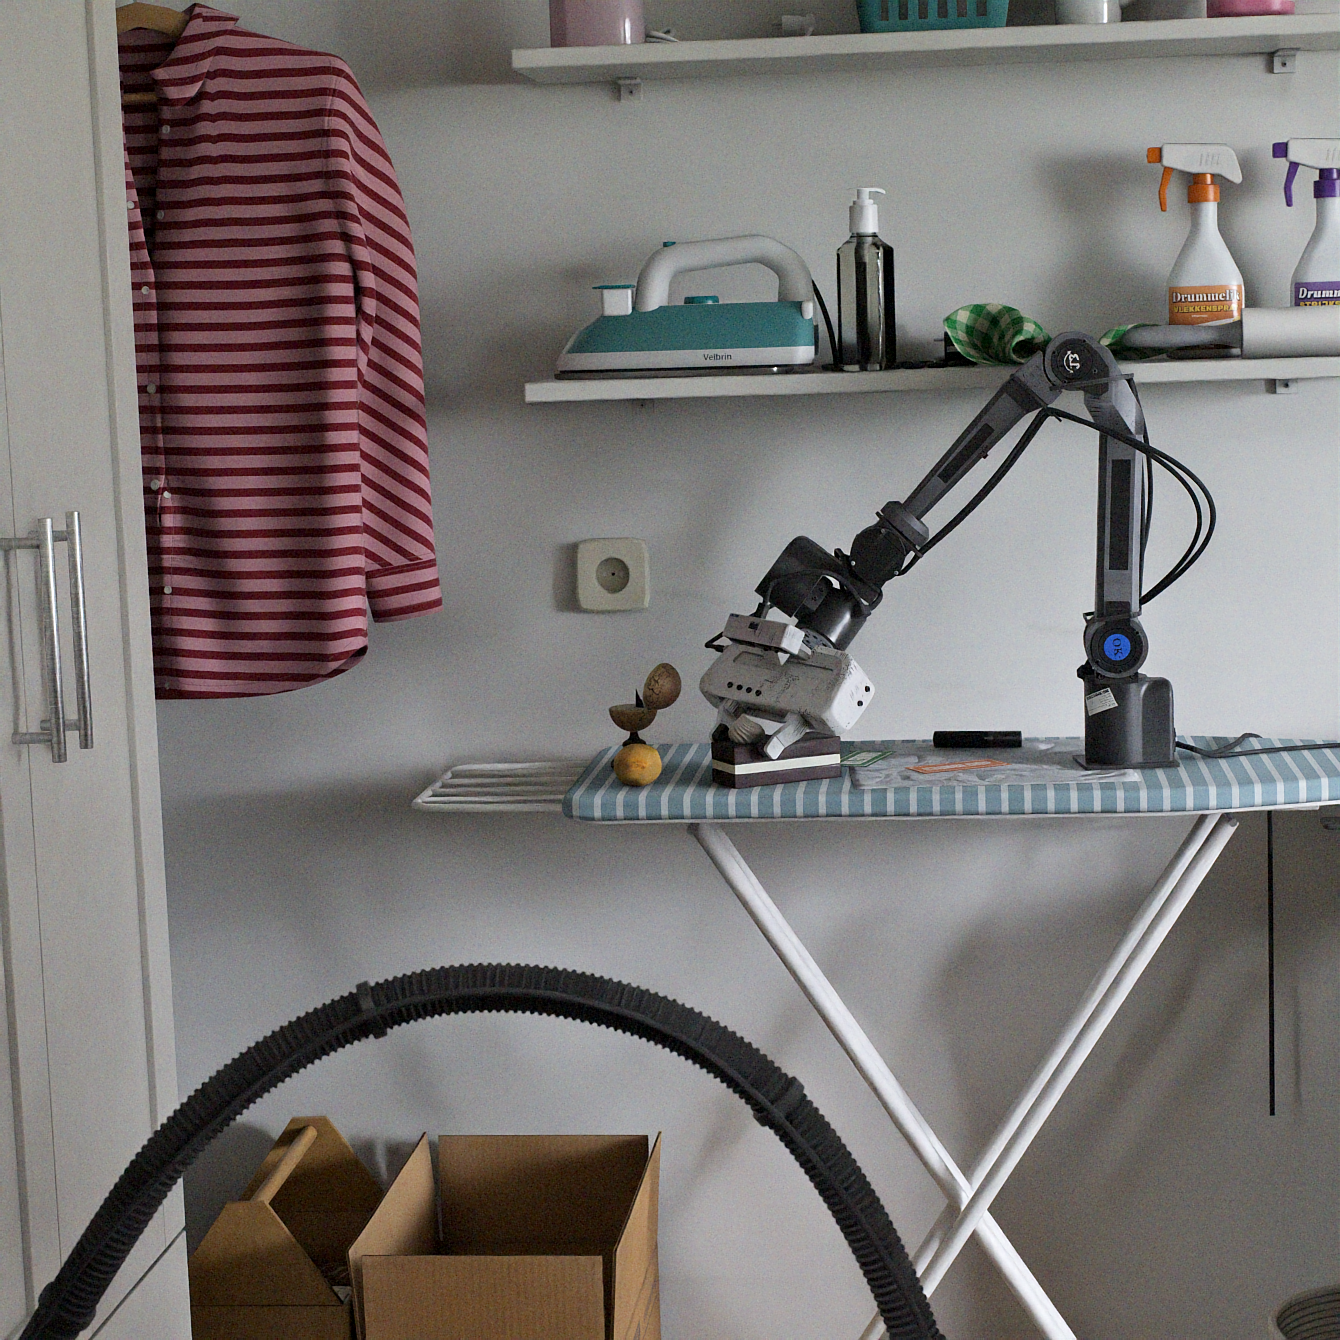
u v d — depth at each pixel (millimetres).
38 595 2414
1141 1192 3223
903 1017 3226
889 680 3178
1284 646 3127
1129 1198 3225
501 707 3228
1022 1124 2913
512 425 3186
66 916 2495
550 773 3063
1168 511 3122
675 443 3169
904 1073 3234
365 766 3254
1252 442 3103
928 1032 3225
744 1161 3267
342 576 3020
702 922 3236
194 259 3034
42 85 2477
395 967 3281
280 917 3288
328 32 3151
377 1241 2972
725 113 3117
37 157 2460
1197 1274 3228
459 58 3139
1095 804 2746
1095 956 3194
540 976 1768
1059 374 2804
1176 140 3070
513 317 3170
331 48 3153
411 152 3158
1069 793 2749
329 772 3259
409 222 3168
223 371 3041
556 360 3171
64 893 2466
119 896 2650
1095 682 2857
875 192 3111
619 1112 3275
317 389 3012
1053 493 3132
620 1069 3268
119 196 2669
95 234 2619
